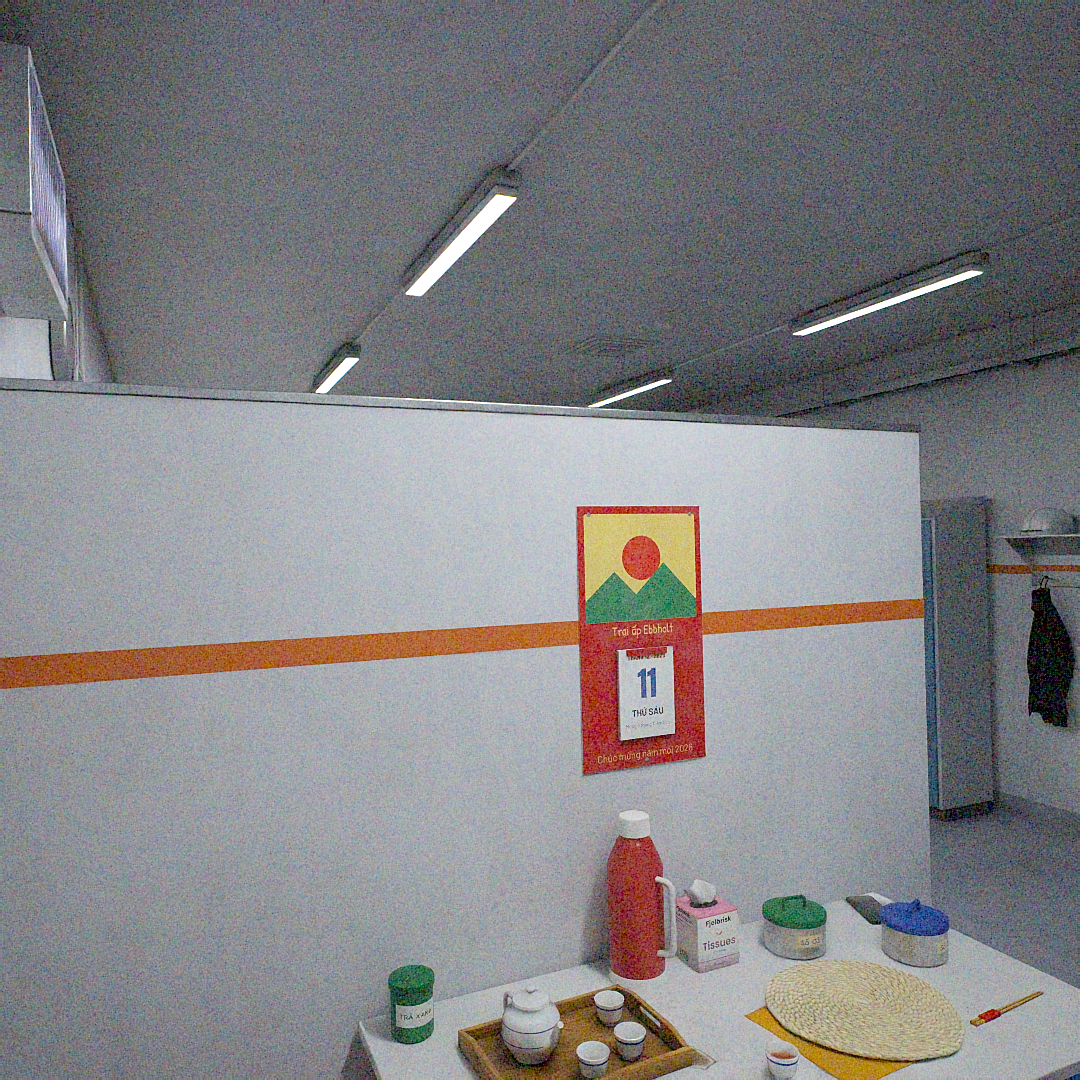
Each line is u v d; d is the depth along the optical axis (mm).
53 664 1510
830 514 2257
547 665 1909
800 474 2217
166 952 1578
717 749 2094
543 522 1911
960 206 3306
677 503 2059
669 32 2138
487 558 1854
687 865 2052
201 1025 1600
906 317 4943
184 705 1598
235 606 1639
